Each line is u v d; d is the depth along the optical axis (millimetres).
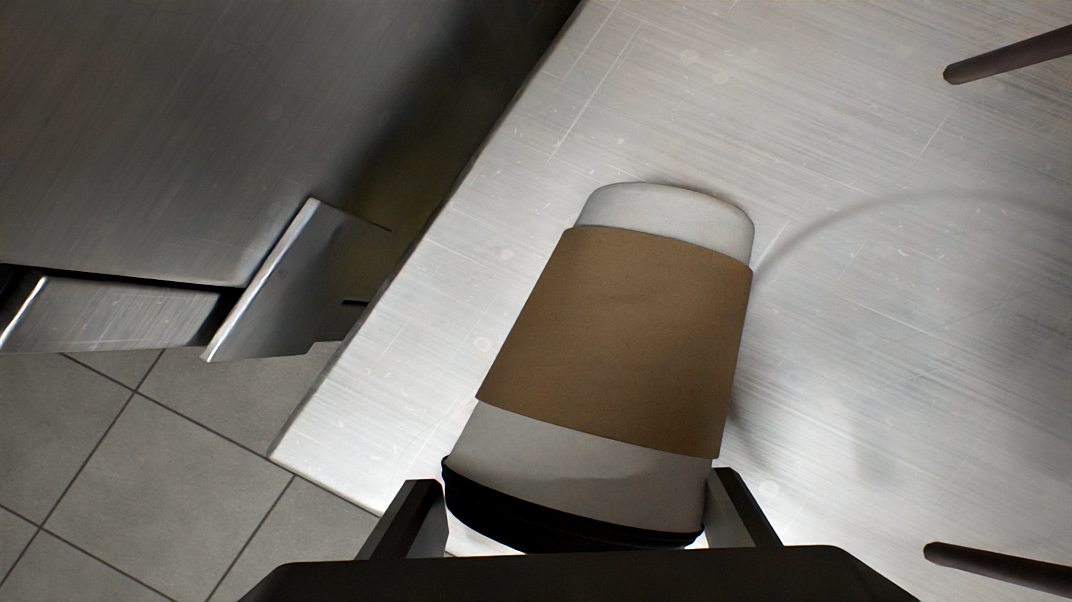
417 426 228
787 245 220
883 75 219
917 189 216
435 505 178
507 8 232
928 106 217
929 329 214
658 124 226
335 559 1124
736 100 224
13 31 98
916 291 215
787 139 221
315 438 232
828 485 214
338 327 283
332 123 183
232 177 160
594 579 116
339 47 165
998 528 209
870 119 219
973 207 214
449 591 115
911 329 214
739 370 219
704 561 119
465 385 228
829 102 221
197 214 158
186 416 1163
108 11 108
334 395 232
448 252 231
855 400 215
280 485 1140
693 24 226
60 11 102
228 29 132
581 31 230
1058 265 211
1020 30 216
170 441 1164
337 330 284
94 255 138
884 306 216
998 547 208
